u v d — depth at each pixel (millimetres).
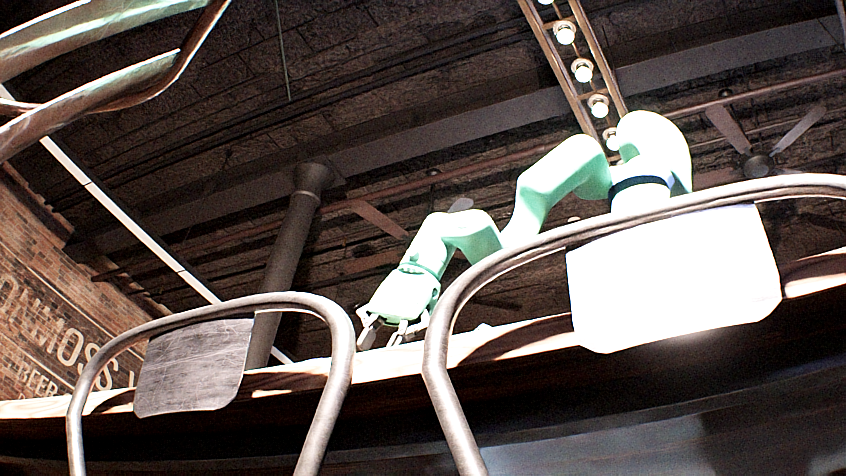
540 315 8303
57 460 1031
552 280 7782
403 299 1172
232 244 7750
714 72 5063
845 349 608
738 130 4677
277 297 812
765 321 628
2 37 336
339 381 690
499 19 5357
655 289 614
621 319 612
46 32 380
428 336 692
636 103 5858
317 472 650
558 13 3616
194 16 5492
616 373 713
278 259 5292
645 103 5847
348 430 828
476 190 6819
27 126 469
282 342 9246
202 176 6957
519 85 5806
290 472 1011
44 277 7129
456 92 5933
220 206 6687
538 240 704
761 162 4802
